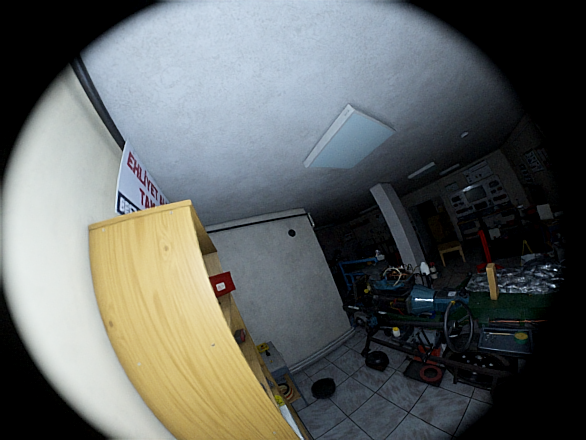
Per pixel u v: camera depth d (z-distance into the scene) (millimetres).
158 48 160
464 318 485
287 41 253
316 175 1440
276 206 2015
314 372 1491
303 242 2263
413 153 1396
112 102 233
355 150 1025
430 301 873
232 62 294
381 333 1798
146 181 525
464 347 383
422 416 414
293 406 989
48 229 112
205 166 811
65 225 153
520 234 1137
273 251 2052
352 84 472
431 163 1883
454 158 1895
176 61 223
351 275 2354
